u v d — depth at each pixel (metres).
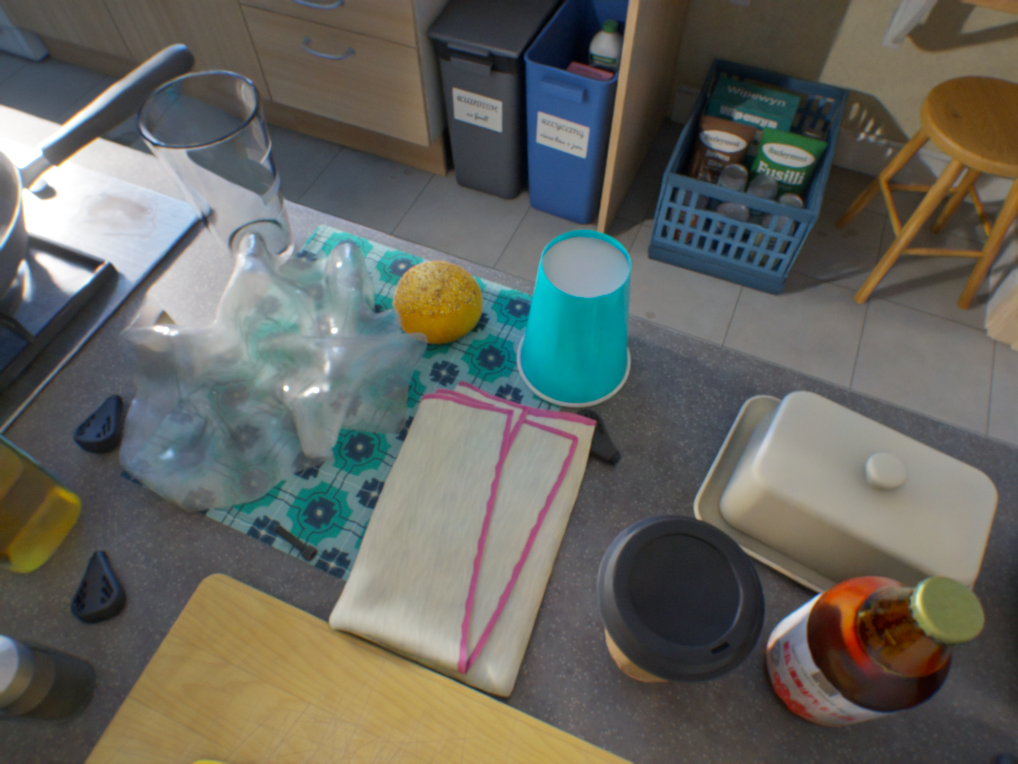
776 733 0.409
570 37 1.743
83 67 2.274
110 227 0.626
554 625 0.444
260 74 1.856
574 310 0.447
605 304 0.444
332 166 2.004
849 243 1.830
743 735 0.409
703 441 0.512
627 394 0.534
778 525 0.440
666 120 2.099
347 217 1.895
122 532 0.479
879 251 1.814
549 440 0.501
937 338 1.666
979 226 1.859
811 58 1.792
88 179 0.659
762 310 1.715
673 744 0.407
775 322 1.695
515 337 0.562
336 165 2.006
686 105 2.034
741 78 1.802
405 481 0.484
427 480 0.486
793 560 0.458
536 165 1.762
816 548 0.435
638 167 1.962
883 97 1.794
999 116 1.411
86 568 0.465
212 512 0.485
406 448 0.500
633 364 0.548
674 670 0.326
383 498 0.480
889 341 1.662
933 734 0.408
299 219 0.635
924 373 1.614
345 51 1.668
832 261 1.797
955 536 0.403
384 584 0.446
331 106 1.842
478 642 0.433
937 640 0.284
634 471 0.500
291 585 0.459
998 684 0.422
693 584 0.343
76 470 0.504
